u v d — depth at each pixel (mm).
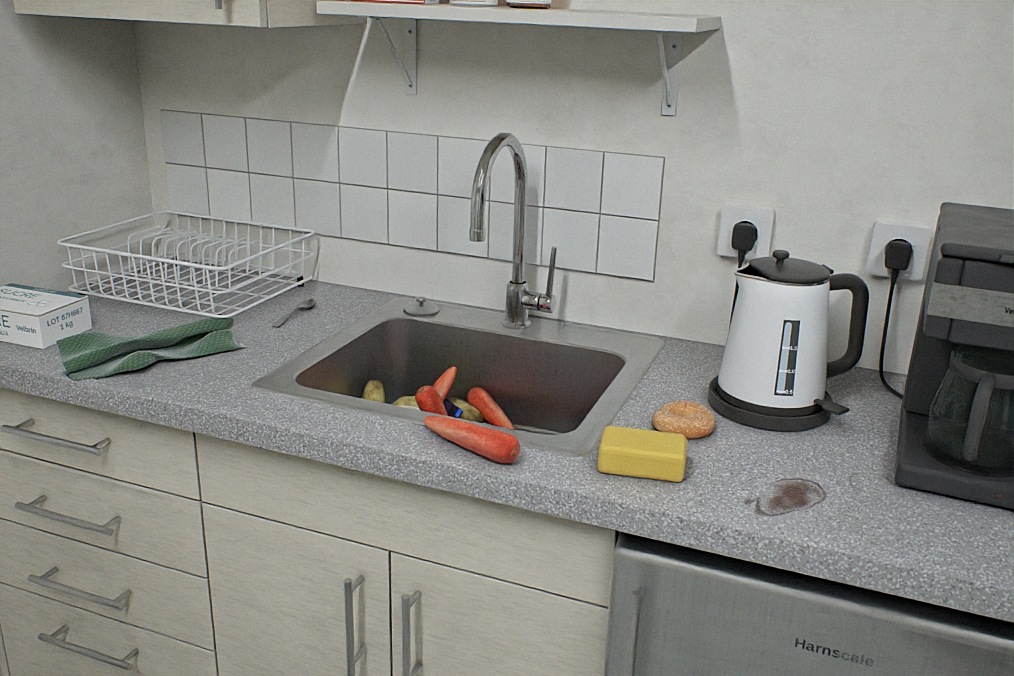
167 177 1971
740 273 1346
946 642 1036
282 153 1848
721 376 1390
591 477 1188
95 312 1699
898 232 1467
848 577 1054
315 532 1385
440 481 1220
